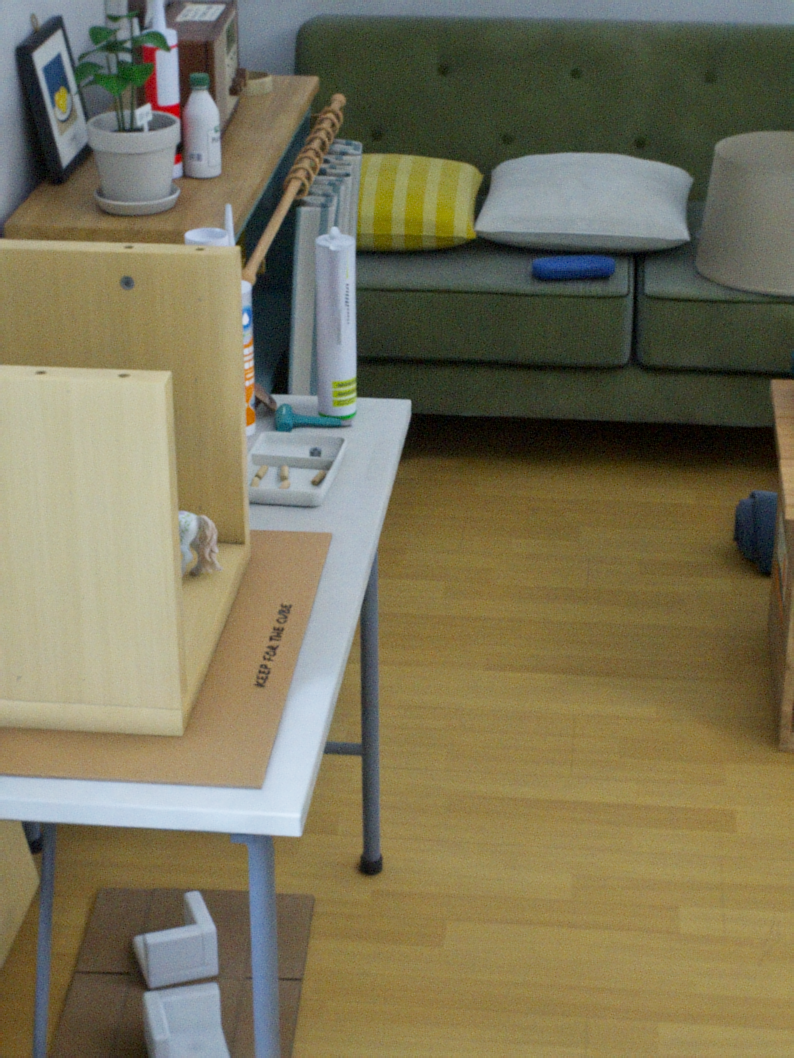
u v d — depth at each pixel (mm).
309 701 2123
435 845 3143
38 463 1945
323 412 2773
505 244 4310
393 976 2863
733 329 4050
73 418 1923
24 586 2001
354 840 3155
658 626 3753
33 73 3137
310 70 4589
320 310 2716
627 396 4152
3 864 2930
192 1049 2680
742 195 4000
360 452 2679
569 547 4038
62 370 1928
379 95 4587
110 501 1954
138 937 2890
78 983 2835
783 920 2973
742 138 4181
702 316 4048
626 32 4508
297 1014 2786
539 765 3341
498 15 4702
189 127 3205
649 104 4532
